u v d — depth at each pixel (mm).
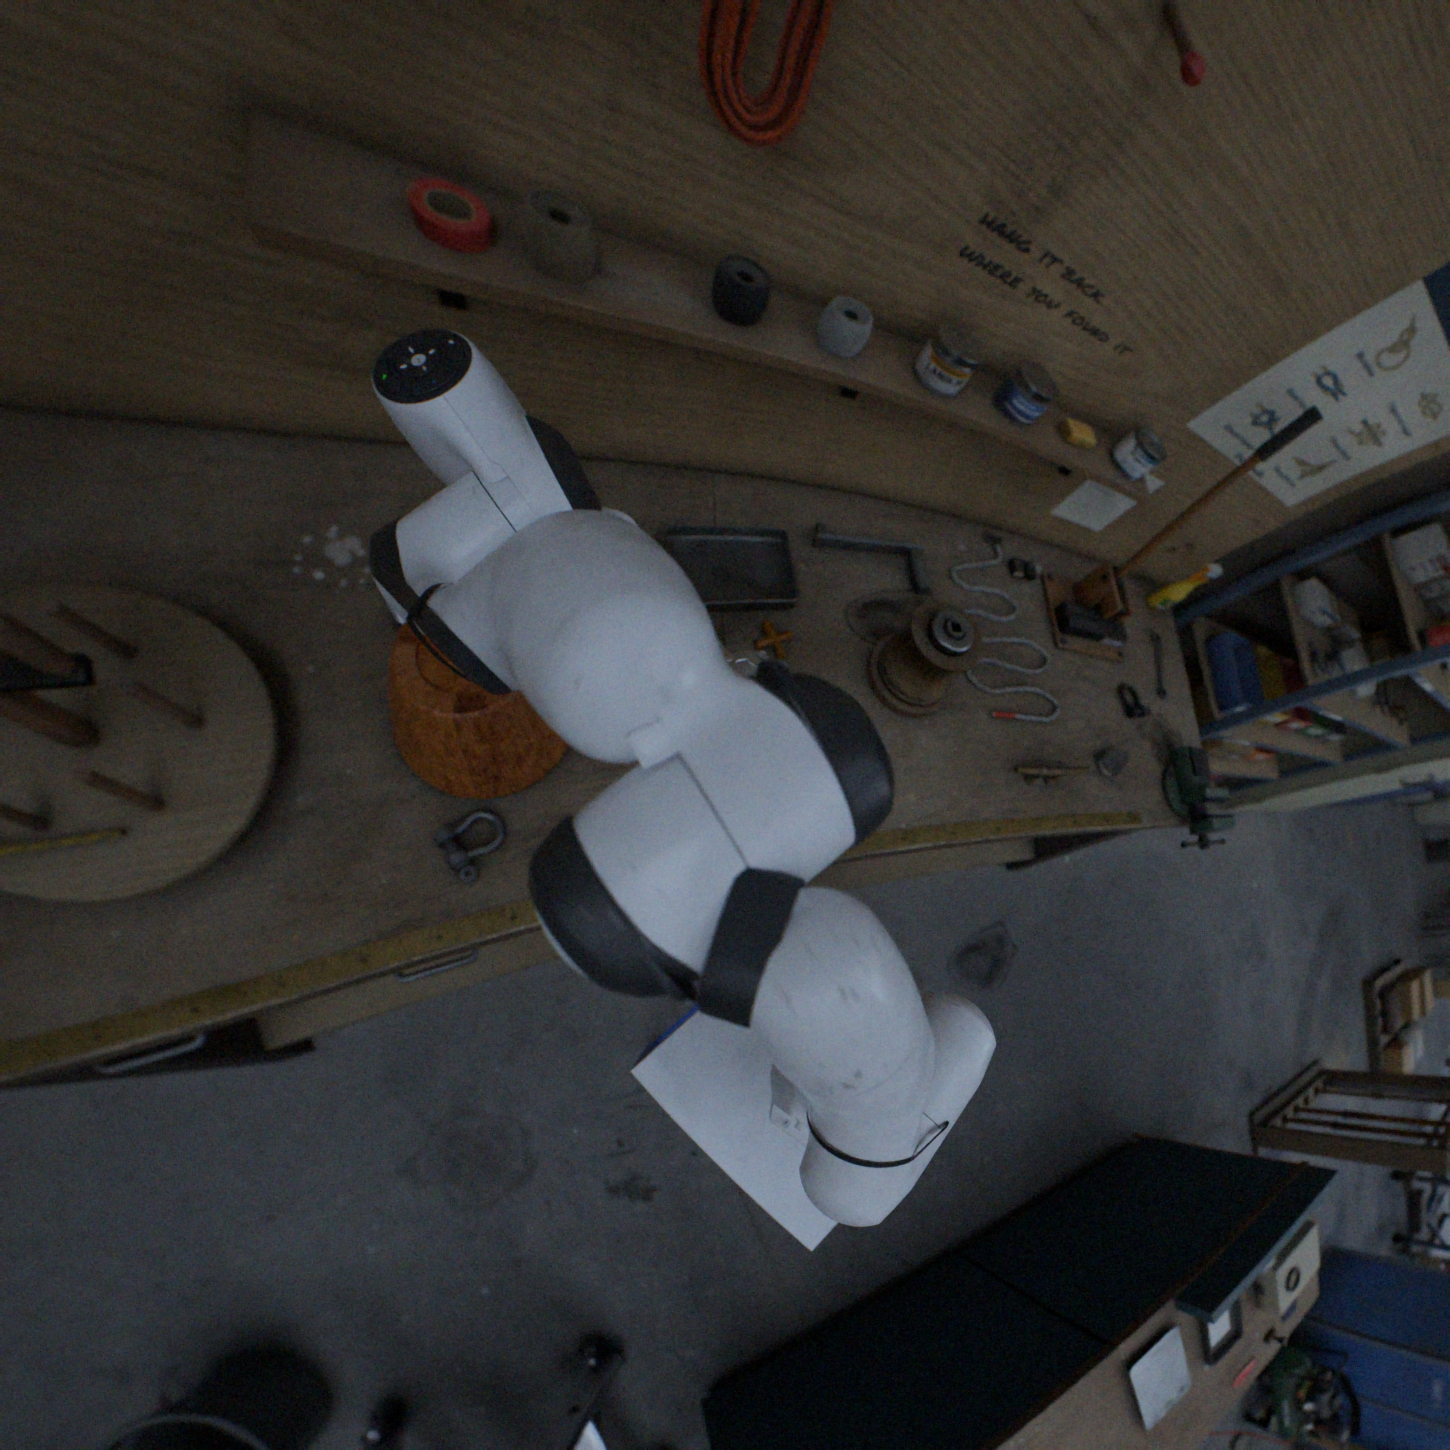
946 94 173
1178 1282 1492
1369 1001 4637
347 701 284
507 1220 932
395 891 361
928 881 1838
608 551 151
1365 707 1703
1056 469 799
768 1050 286
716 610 601
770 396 458
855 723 255
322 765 278
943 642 726
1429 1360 2945
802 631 710
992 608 963
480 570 147
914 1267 1819
